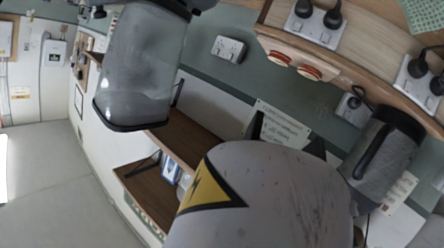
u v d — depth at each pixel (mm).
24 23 890
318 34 244
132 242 1174
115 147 1102
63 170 1360
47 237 727
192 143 490
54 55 1396
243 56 527
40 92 1502
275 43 306
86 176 1502
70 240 849
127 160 1024
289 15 263
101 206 1315
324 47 250
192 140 506
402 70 176
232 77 559
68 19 1385
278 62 390
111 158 1183
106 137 1177
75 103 1674
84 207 1189
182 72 666
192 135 537
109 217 1266
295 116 475
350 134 397
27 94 1318
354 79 258
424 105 159
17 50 964
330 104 417
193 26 607
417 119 182
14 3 648
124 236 1184
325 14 213
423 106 161
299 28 255
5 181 741
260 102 523
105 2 279
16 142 1129
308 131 459
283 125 496
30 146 1255
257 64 509
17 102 1213
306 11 226
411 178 296
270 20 291
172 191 710
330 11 204
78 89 1509
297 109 469
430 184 256
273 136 517
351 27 217
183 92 677
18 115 1280
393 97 197
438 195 234
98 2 265
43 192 1001
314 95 437
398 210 320
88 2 246
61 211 997
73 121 1886
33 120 1533
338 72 260
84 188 1362
